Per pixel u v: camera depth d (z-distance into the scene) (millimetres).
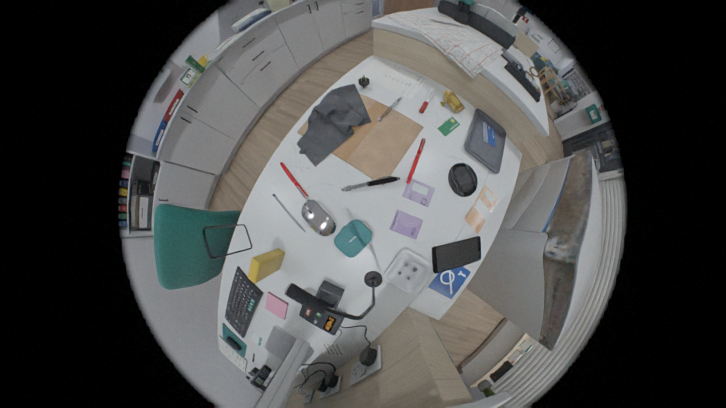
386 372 204
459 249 356
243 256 362
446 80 357
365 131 372
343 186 370
